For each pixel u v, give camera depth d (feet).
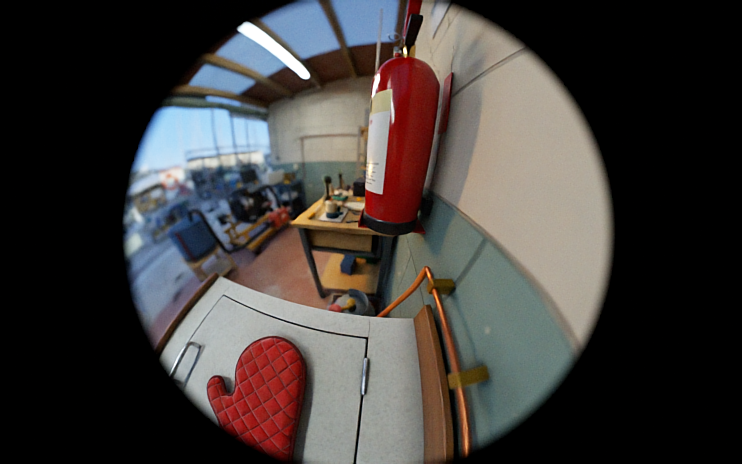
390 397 0.403
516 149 0.255
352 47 2.667
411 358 0.581
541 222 0.201
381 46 2.689
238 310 0.673
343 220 2.466
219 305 0.647
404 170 0.736
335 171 7.896
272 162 7.620
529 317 0.187
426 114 0.565
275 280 4.048
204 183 12.208
